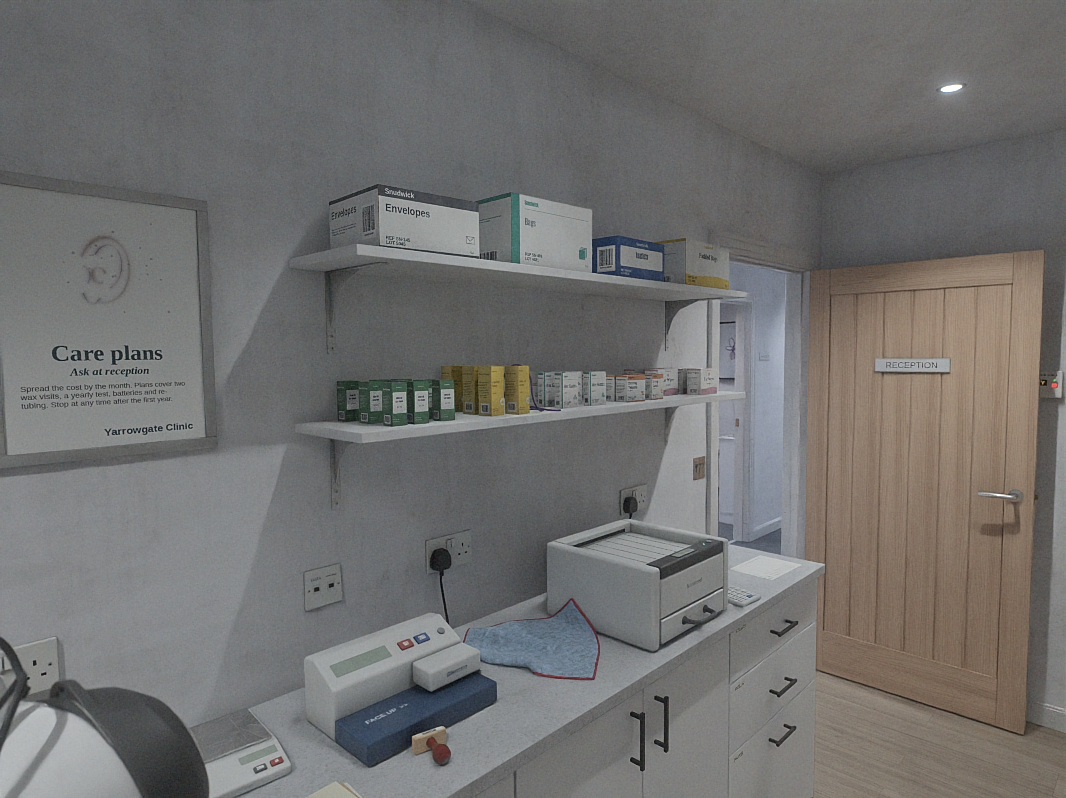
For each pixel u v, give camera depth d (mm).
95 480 1142
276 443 1370
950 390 2877
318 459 1439
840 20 1787
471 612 1774
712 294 2111
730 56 1999
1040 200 2756
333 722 1207
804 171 3192
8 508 1058
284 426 1381
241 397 1315
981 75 2156
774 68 2087
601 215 2100
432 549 1659
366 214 1285
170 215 1203
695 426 2562
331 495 1462
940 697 2964
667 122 2343
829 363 3229
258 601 1356
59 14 1080
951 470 2892
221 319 1281
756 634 1890
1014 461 2728
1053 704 2820
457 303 1697
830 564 3273
